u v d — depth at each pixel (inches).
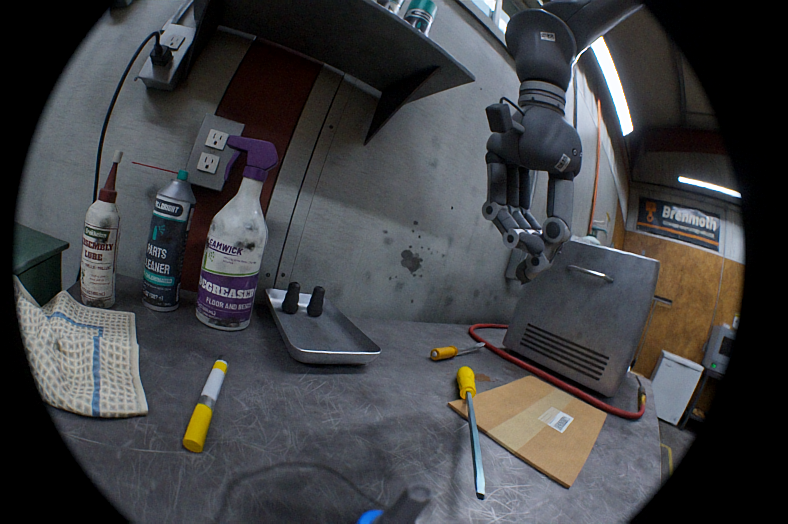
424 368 17.04
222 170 14.39
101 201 7.83
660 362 71.70
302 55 16.62
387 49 14.38
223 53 13.44
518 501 5.74
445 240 28.55
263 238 14.10
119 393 4.79
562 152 8.12
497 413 12.20
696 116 55.47
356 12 11.06
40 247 5.12
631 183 114.68
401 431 9.74
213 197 16.17
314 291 19.39
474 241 31.25
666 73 51.79
